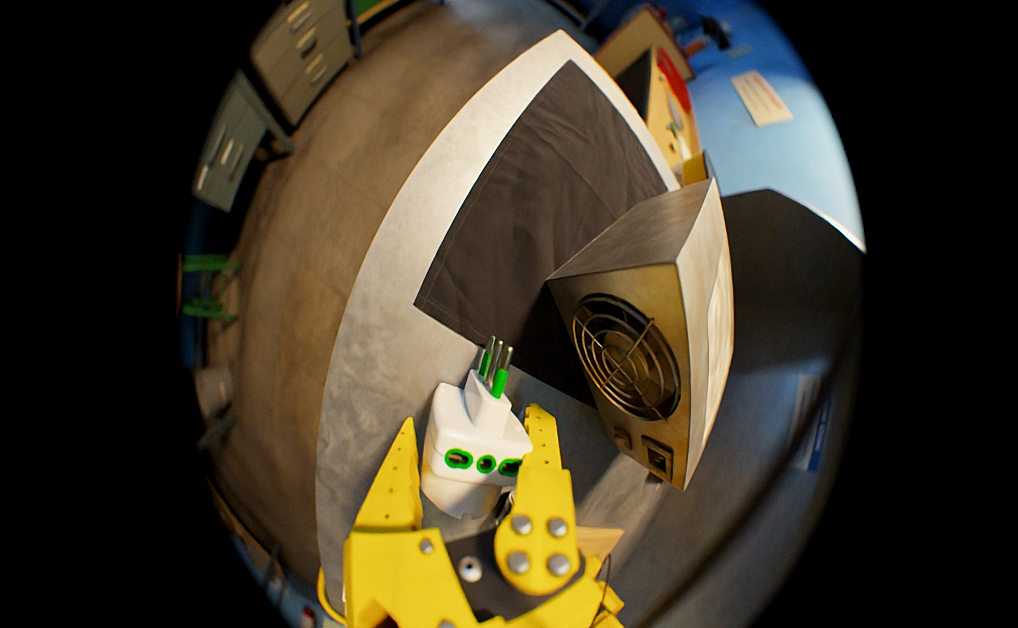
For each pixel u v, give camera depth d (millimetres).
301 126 417
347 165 630
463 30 776
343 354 81
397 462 59
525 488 50
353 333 84
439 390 91
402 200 92
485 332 114
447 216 104
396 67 646
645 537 260
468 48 817
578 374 143
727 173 369
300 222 532
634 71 814
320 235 602
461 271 108
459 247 107
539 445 81
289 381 516
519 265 121
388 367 93
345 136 594
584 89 143
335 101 508
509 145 115
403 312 96
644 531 264
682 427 72
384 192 738
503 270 118
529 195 123
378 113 661
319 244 603
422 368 101
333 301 657
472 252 110
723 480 185
